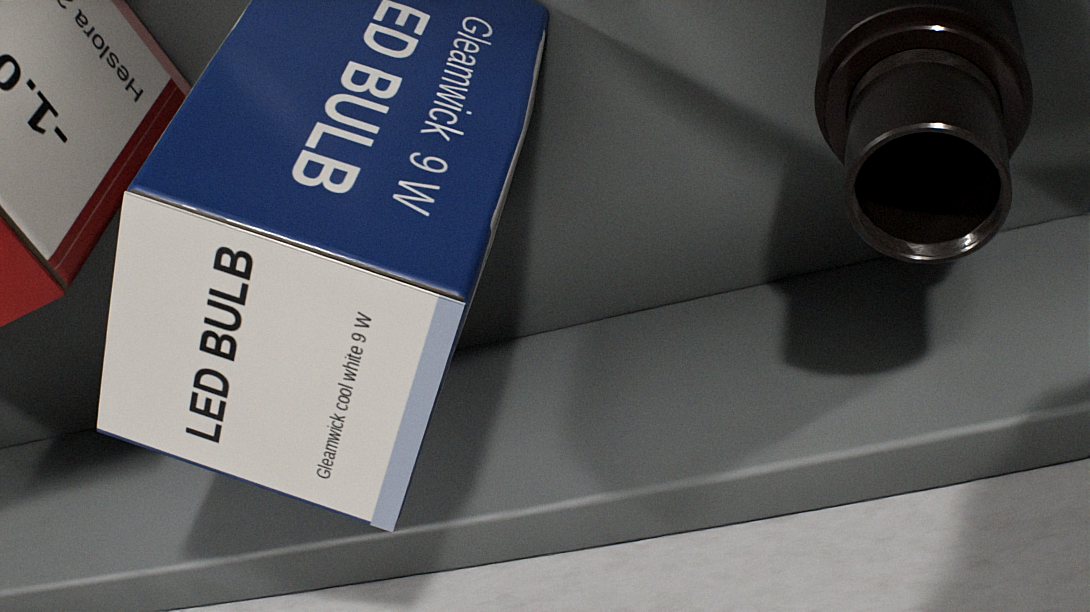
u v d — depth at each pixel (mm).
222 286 289
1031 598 314
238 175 290
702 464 362
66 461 477
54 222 339
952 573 328
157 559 417
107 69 372
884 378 360
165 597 420
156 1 388
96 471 465
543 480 380
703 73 374
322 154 301
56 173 345
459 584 389
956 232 308
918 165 329
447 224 295
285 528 406
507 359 426
